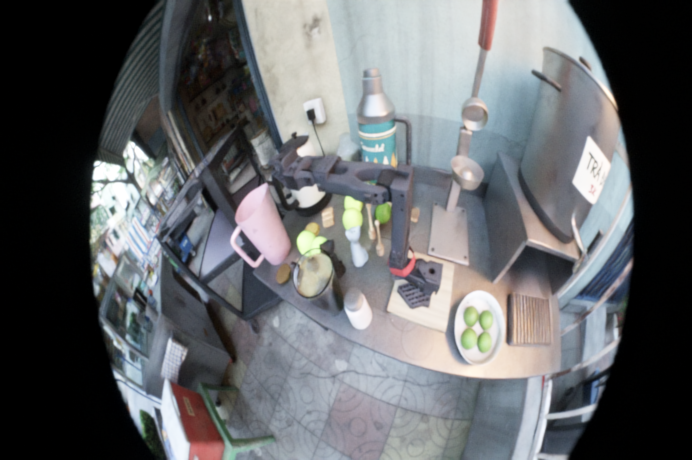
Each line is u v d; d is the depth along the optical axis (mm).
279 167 282
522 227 223
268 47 429
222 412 628
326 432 661
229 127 2843
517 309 258
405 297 350
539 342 191
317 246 437
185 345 465
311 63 463
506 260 279
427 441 540
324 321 382
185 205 390
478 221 453
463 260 387
